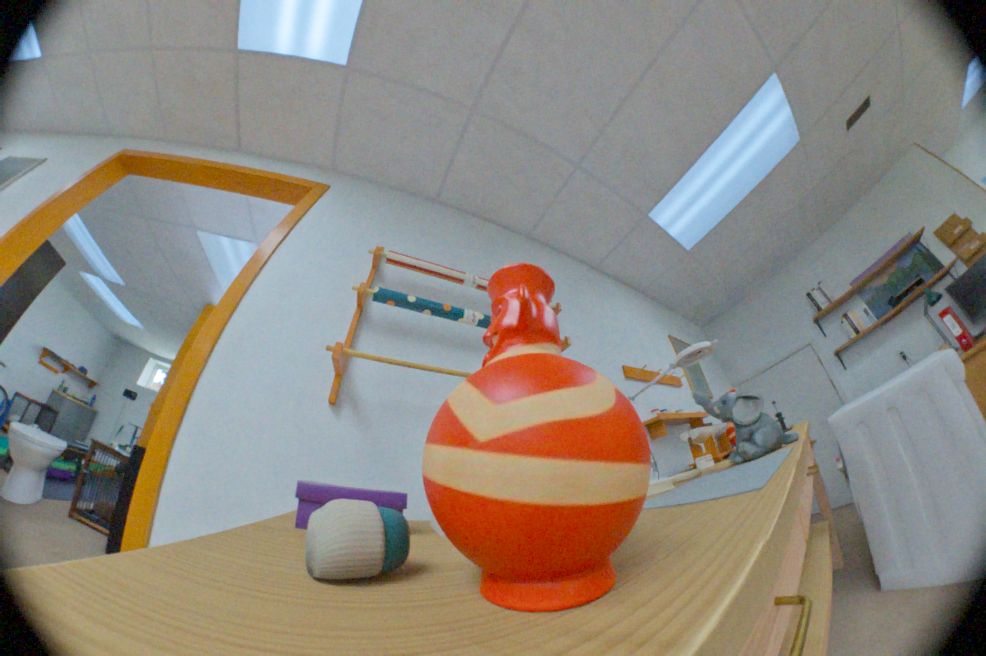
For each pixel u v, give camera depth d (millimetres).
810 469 397
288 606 65
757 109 726
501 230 1439
